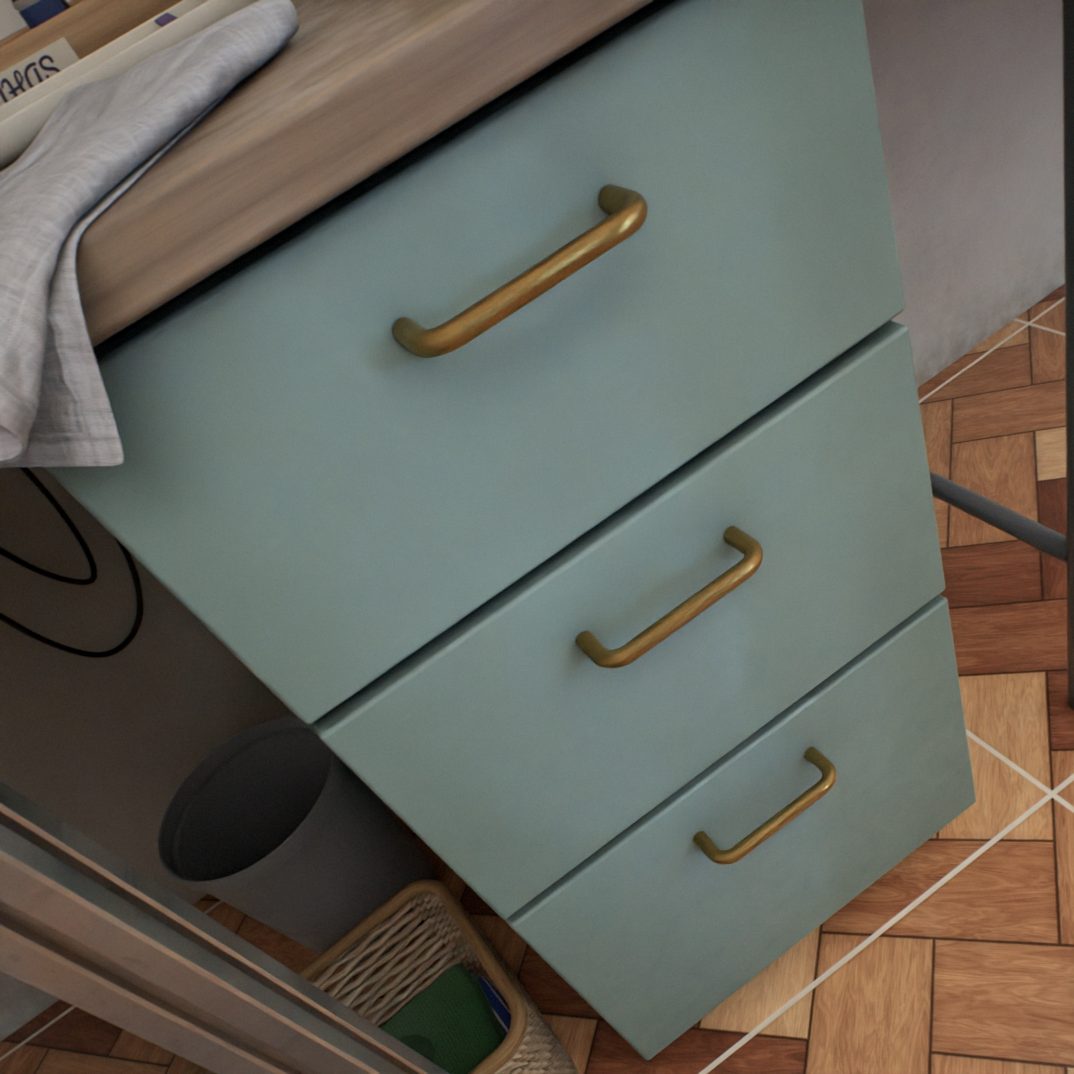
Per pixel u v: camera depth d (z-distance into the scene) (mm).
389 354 360
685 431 450
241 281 322
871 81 400
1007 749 918
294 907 904
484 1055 856
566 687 502
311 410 357
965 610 1048
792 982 845
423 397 376
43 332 277
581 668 500
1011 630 1008
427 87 308
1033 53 1130
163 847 906
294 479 368
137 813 1080
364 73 298
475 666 464
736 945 748
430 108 312
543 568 463
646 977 705
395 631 429
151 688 1007
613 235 344
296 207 308
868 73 397
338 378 356
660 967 708
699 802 619
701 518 485
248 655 399
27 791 1000
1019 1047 745
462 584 434
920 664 661
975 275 1276
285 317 335
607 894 623
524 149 345
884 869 805
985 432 1225
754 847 618
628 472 446
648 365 420
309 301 336
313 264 330
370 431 373
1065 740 902
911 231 1182
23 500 849
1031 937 796
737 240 408
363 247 335
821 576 557
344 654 422
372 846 942
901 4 1012
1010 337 1335
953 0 1040
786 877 729
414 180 332
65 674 953
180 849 926
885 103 1067
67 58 546
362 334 351
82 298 292
